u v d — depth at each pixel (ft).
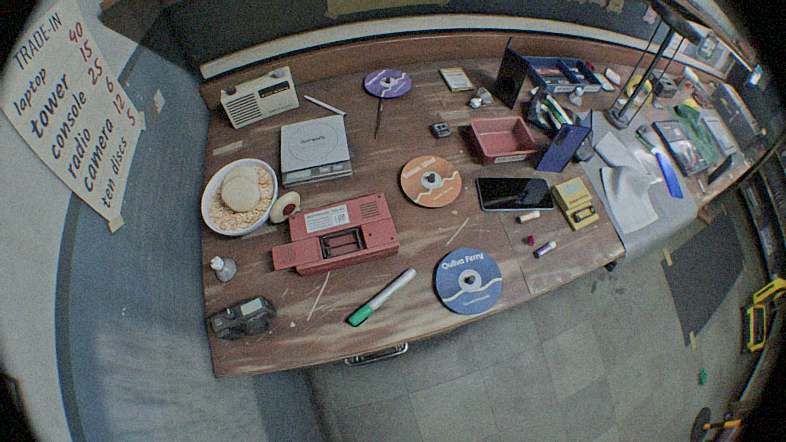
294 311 1.667
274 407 2.178
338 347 1.585
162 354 1.075
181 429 0.952
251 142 2.202
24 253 0.396
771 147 3.199
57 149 0.587
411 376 3.689
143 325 1.008
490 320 3.999
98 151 0.862
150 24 1.241
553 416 3.320
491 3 2.164
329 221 1.742
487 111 2.345
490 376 3.656
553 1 2.149
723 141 2.465
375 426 3.385
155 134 1.413
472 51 2.591
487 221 1.914
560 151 1.866
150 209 1.293
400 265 1.791
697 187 2.112
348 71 2.509
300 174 1.959
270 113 2.284
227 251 1.817
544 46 2.627
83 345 0.591
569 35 2.578
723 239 4.439
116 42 0.913
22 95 0.330
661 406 3.062
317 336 1.609
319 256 1.665
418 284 1.742
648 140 2.240
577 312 3.988
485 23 2.295
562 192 1.918
